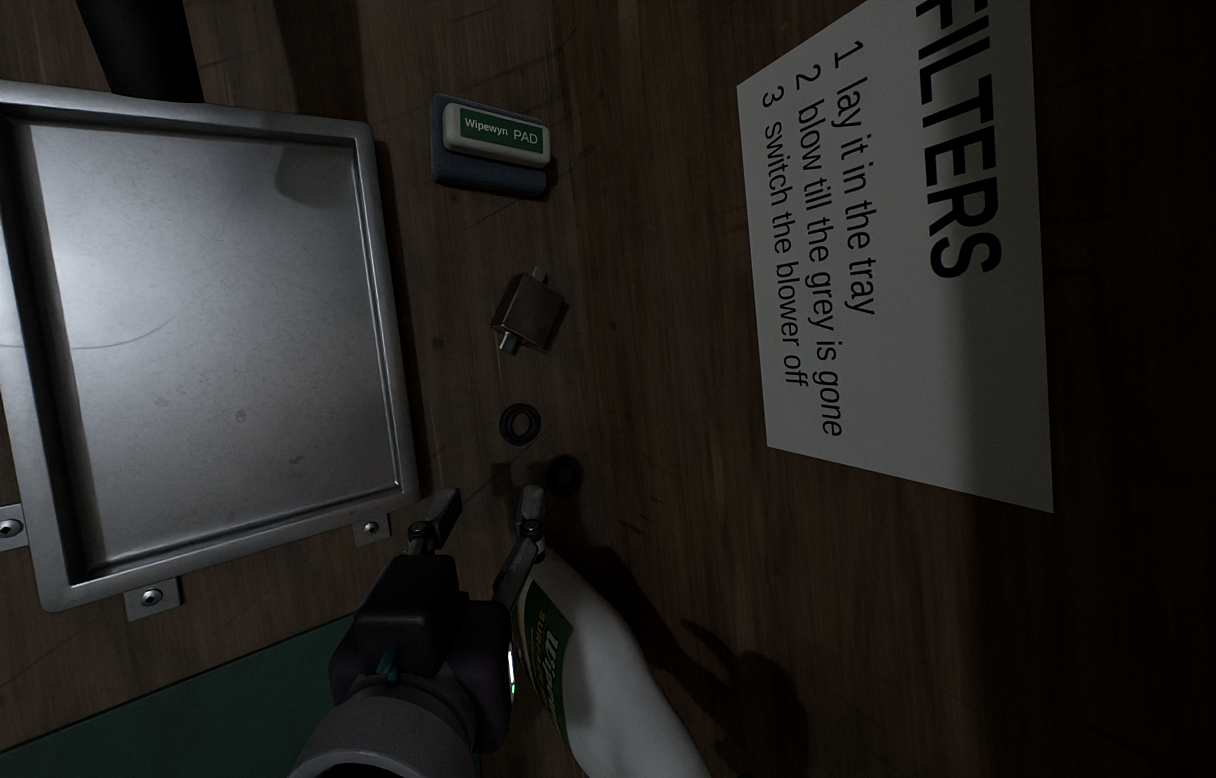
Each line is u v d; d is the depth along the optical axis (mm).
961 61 145
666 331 294
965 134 147
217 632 257
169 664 246
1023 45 133
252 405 262
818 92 187
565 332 378
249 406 262
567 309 379
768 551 242
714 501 274
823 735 226
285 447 271
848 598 204
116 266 233
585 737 239
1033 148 133
